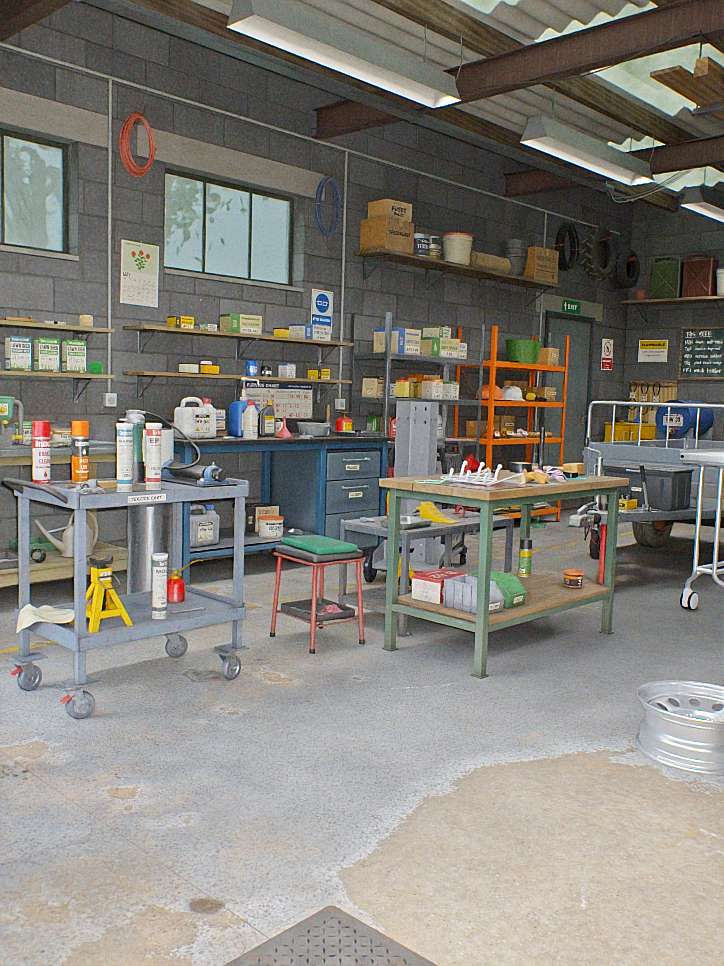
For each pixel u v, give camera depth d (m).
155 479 3.310
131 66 5.434
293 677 3.695
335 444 6.048
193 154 5.805
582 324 9.429
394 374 7.381
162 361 5.772
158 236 5.671
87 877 2.147
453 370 7.936
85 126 5.256
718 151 6.871
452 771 2.817
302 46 4.440
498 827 2.460
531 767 2.867
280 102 6.280
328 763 2.849
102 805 2.517
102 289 5.424
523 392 8.445
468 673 3.820
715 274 9.194
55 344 5.002
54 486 3.215
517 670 3.884
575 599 4.270
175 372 5.851
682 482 5.907
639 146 7.837
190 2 5.083
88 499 3.066
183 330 5.572
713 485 6.016
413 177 7.338
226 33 5.276
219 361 6.097
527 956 1.895
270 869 2.208
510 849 2.342
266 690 3.525
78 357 5.108
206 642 4.166
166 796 2.585
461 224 7.838
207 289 5.974
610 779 2.794
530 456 8.841
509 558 4.968
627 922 2.030
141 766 2.784
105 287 5.437
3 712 3.203
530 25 5.360
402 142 7.209
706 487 6.050
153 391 5.744
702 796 2.693
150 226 5.630
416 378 7.367
